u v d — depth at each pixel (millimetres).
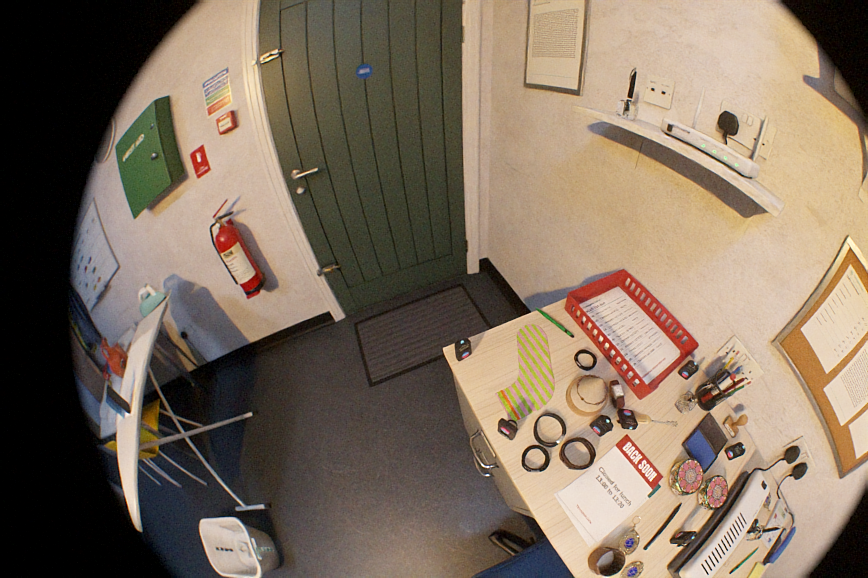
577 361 615
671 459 442
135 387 239
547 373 608
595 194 807
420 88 918
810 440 219
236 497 642
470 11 668
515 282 1622
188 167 496
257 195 846
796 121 142
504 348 657
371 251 1425
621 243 787
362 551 718
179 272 727
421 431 1167
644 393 526
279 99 618
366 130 952
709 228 483
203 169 567
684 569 213
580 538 351
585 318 714
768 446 365
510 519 892
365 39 621
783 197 264
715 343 551
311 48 529
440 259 1713
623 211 729
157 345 644
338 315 1576
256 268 982
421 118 1034
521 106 928
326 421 1145
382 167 1124
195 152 483
